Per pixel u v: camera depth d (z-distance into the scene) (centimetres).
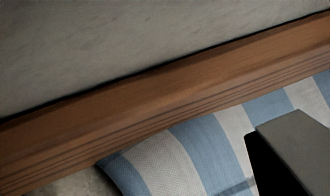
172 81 28.2
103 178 30.7
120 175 29.7
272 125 10.5
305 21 32.0
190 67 28.8
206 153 31.2
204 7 25.7
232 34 29.9
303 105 35.5
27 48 21.5
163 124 30.4
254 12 28.8
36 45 21.6
